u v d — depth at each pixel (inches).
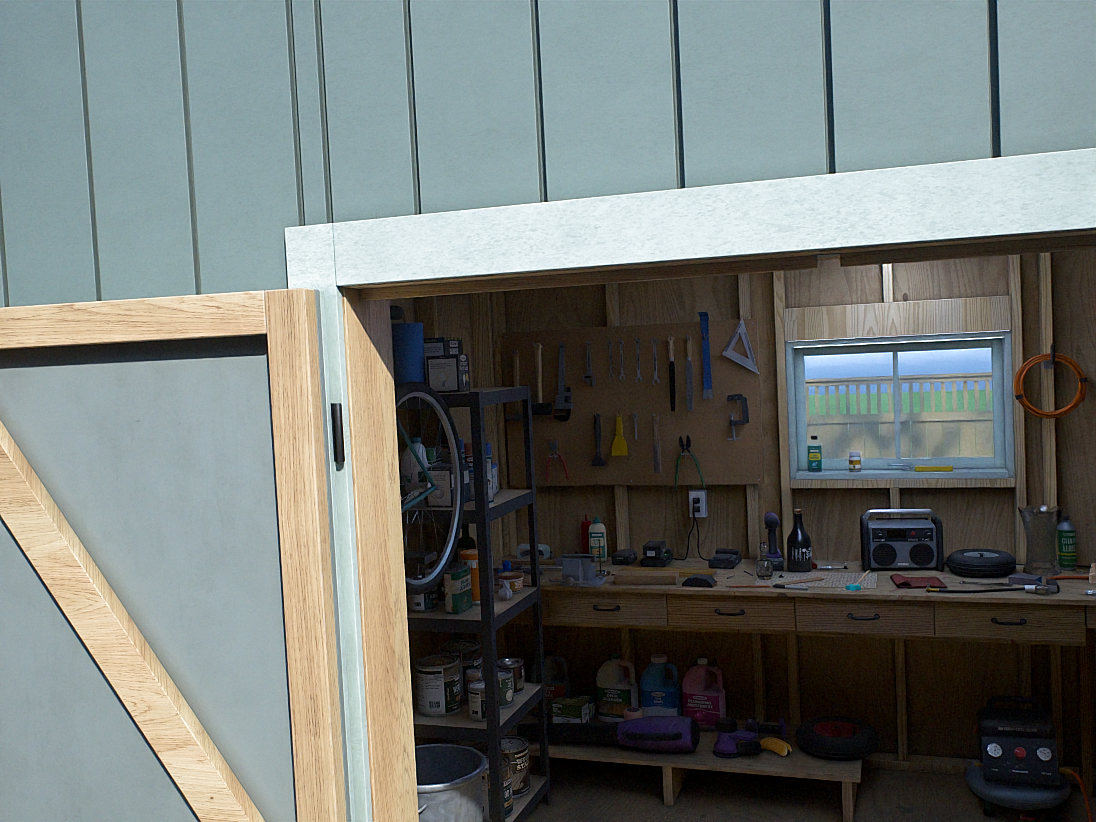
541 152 59.27
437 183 60.92
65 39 68.74
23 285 71.16
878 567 166.41
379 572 66.43
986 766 153.86
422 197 61.28
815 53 53.74
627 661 183.82
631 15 56.66
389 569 67.72
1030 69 50.61
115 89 67.73
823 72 53.76
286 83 63.69
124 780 65.49
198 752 62.90
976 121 51.52
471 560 156.03
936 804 161.57
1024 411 168.63
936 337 169.63
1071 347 165.85
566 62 57.99
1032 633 146.24
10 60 70.30
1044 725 154.60
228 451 62.70
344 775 62.47
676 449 182.74
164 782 64.92
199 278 67.15
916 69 52.24
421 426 171.57
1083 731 161.61
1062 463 167.33
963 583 155.10
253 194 64.93
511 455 192.73
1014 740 154.66
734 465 179.66
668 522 188.65
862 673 179.41
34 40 69.55
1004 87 51.02
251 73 64.43
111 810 65.80
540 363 186.63
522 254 58.78
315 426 60.27
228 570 63.17
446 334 182.52
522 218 58.64
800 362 180.04
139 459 63.94
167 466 63.58
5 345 63.65
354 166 62.57
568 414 186.92
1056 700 166.60
